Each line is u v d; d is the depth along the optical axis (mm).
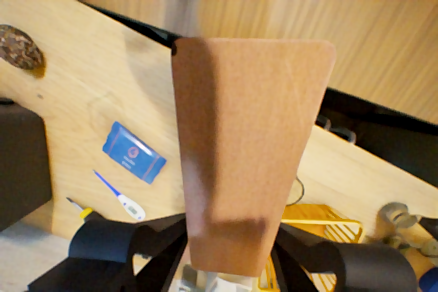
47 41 250
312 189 316
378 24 315
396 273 51
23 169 300
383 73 347
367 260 53
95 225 61
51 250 425
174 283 483
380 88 359
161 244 79
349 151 278
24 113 279
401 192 301
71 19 235
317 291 87
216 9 328
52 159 343
